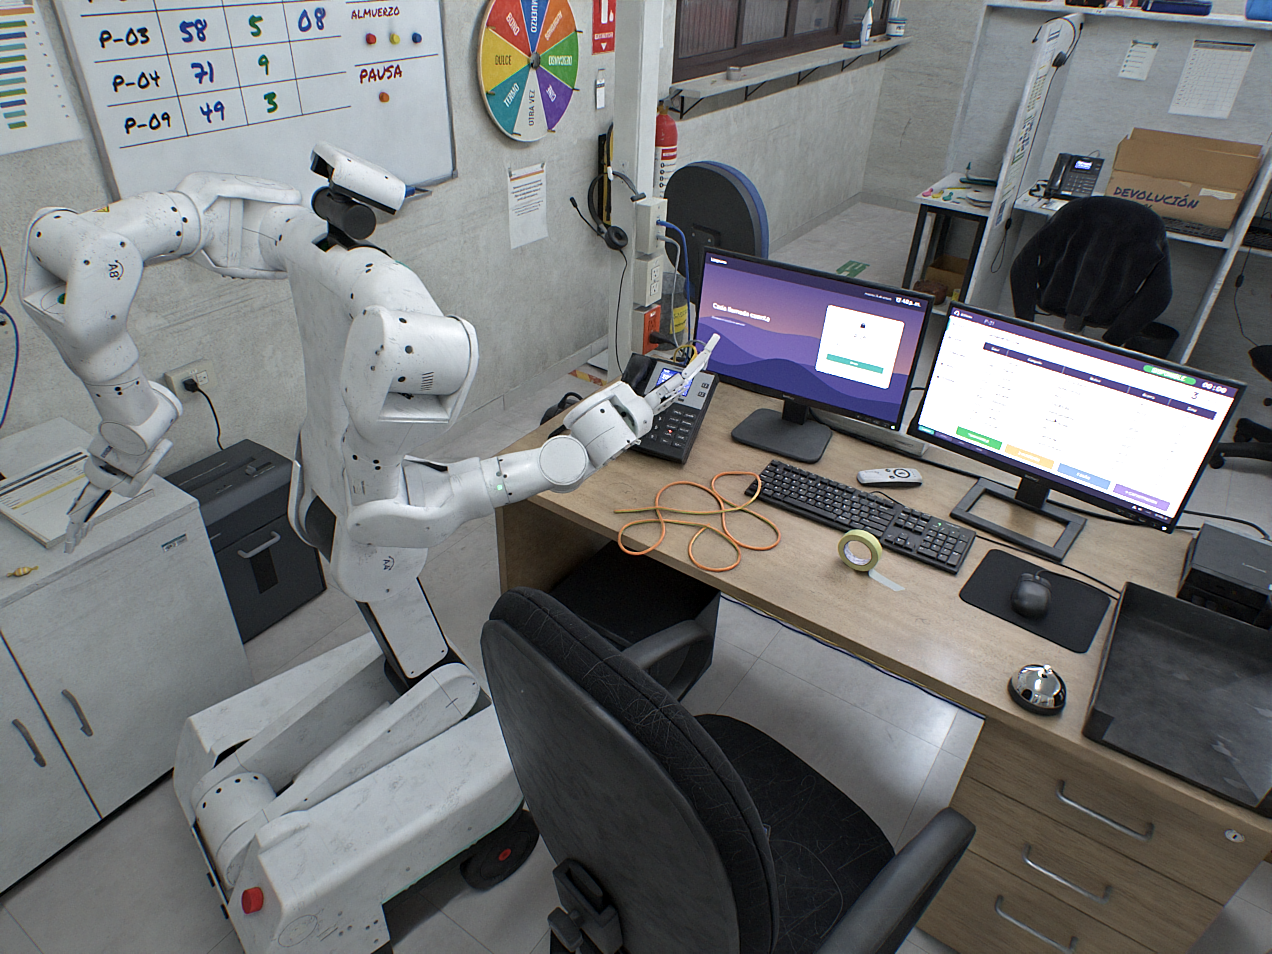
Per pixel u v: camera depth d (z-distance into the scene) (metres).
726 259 1.805
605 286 3.768
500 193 3.000
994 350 1.588
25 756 1.616
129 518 1.674
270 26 2.094
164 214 1.146
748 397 2.088
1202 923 1.306
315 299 1.172
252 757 1.579
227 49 2.027
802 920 1.266
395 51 2.419
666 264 4.148
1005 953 1.592
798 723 2.176
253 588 2.280
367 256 1.108
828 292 1.723
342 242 1.140
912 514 1.665
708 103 3.948
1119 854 1.337
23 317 1.876
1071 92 3.671
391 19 2.372
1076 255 3.188
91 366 1.153
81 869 1.792
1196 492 3.123
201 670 1.896
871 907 1.077
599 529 1.652
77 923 1.699
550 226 3.298
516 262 3.205
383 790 1.547
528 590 0.893
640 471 1.800
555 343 3.602
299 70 2.198
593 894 1.032
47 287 1.134
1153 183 3.415
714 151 4.150
